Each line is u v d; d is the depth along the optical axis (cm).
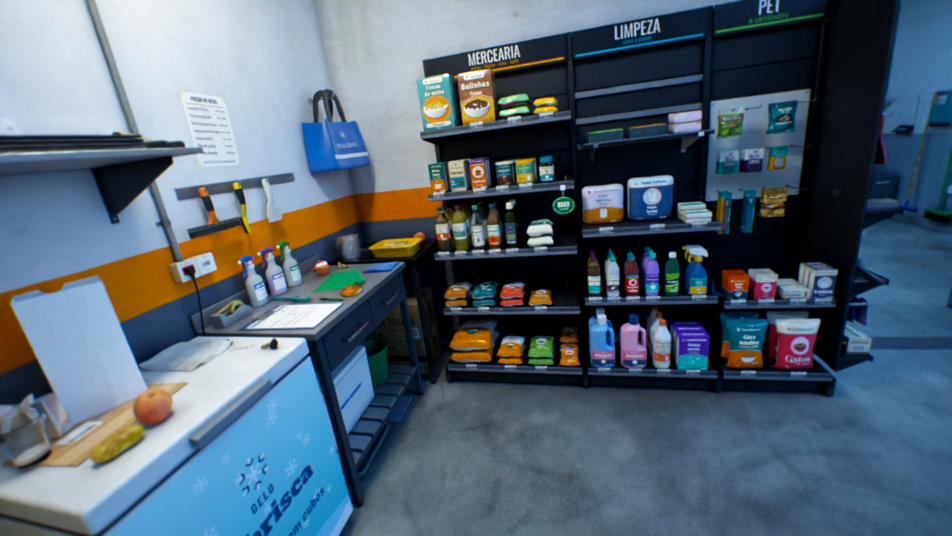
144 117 132.3
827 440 161.1
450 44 219.5
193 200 148.8
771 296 181.9
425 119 200.5
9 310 97.3
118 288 122.2
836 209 175.8
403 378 209.9
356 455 158.6
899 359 204.6
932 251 338.0
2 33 98.0
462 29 215.6
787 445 161.4
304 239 211.4
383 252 219.2
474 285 257.8
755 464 154.7
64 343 90.5
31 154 76.7
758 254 211.6
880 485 138.9
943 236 369.5
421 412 212.7
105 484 73.1
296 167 207.7
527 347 237.9
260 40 186.2
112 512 71.6
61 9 110.4
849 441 159.1
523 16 206.5
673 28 186.0
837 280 177.4
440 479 167.3
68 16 112.0
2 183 97.1
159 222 135.5
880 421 166.8
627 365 203.6
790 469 150.4
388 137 245.3
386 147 247.7
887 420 166.8
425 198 252.1
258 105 183.3
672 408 191.6
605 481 156.2
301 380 125.0
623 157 212.8
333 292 172.4
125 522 73.9
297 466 121.0
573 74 206.2
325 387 141.3
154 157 107.9
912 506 130.0
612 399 203.8
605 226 197.3
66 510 68.4
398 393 197.2
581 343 240.6
